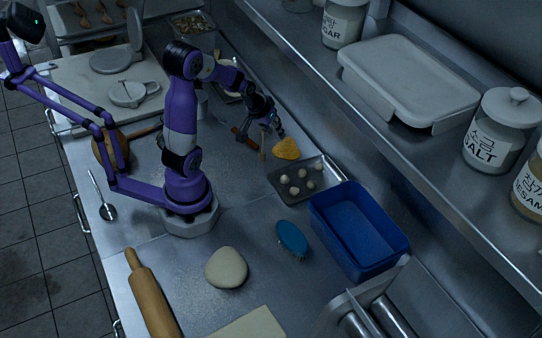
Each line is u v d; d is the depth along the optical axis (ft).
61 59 5.307
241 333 3.170
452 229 3.199
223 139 4.577
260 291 3.446
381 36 2.898
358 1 2.709
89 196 4.012
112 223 3.823
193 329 3.224
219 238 3.760
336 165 4.381
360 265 3.280
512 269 1.893
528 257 1.918
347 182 3.846
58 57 5.592
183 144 3.193
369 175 3.923
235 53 5.650
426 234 3.479
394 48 2.831
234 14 5.412
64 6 6.200
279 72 4.837
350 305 2.603
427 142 2.386
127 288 3.422
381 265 3.342
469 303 3.289
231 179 4.213
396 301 2.650
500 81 2.651
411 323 2.573
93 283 6.542
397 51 2.809
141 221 3.849
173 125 3.105
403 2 3.207
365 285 2.593
